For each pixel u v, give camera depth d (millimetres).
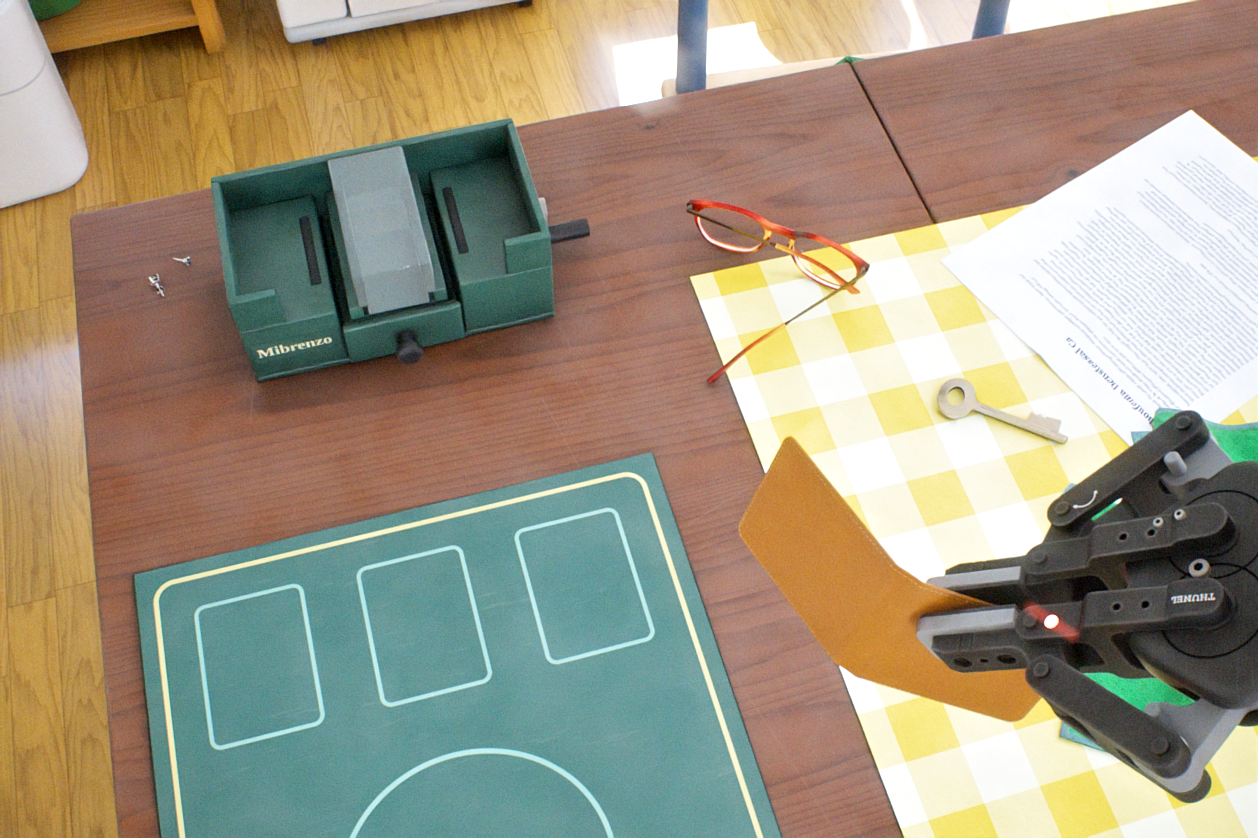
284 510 866
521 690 801
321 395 914
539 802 765
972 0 2242
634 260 980
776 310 956
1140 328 953
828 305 960
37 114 1850
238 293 864
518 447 894
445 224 920
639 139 1045
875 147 1044
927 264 981
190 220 995
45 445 1750
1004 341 945
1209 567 397
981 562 460
